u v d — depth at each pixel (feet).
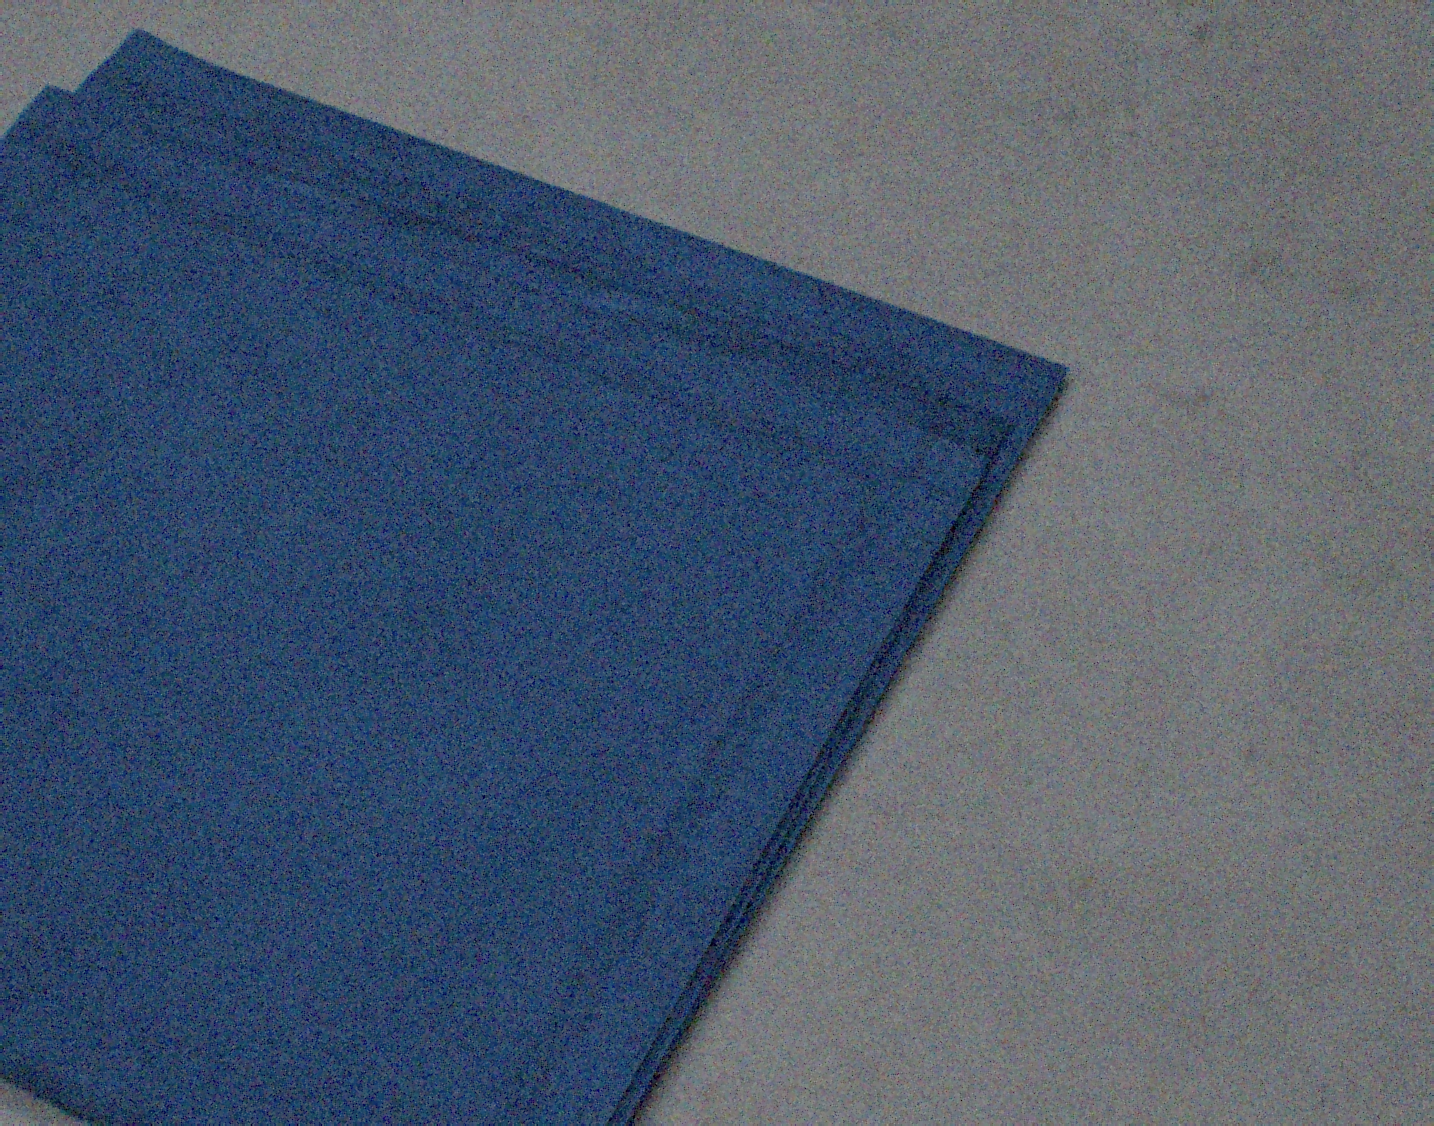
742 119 1.498
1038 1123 1.136
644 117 1.496
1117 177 1.482
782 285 1.413
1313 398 1.389
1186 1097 1.146
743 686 1.248
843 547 1.300
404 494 1.309
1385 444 1.372
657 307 1.395
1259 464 1.361
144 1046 1.119
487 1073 1.124
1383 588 1.316
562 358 1.366
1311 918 1.202
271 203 1.424
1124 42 1.549
